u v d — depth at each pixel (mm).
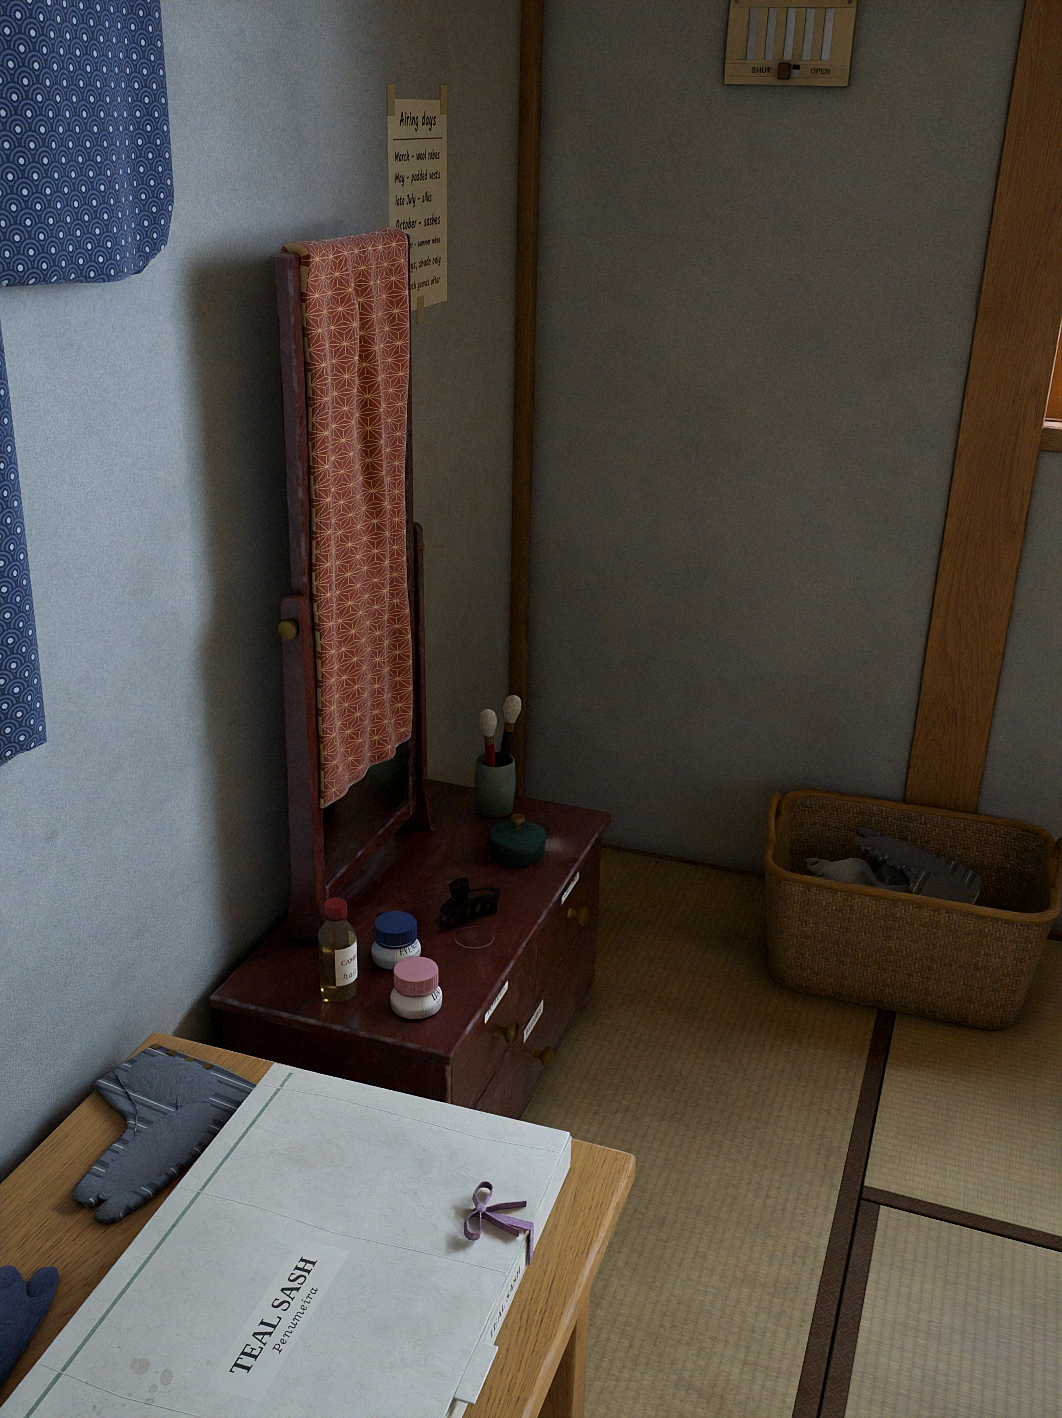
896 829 2716
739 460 2634
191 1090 1615
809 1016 2498
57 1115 1632
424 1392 1209
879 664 2692
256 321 1771
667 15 2391
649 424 2665
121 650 1605
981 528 2523
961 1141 2210
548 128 2524
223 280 1687
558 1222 1458
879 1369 1810
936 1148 2193
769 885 2493
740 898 2862
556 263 2610
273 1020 1851
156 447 1608
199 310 1648
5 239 1279
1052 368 2388
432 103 2158
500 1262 1343
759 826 2908
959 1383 1795
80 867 1596
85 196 1354
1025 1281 1952
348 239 1769
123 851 1673
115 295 1496
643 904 2830
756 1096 2293
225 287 1693
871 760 2772
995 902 2700
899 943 2440
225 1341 1252
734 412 2603
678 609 2787
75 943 1611
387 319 1898
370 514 1921
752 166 2435
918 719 2695
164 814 1746
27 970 1534
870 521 2596
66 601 1497
